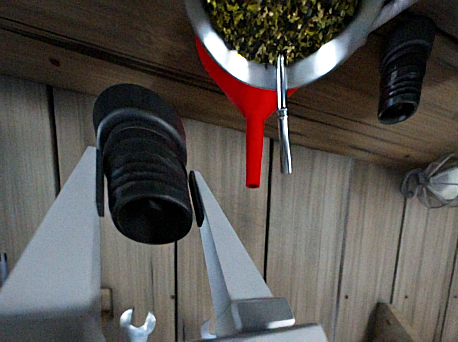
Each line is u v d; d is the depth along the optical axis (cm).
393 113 22.1
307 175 40.2
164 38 21.0
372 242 47.0
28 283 5.5
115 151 8.9
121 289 33.9
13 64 24.6
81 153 29.8
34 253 6.0
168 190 8.6
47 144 28.7
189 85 26.4
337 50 10.6
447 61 22.0
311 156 39.8
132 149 8.7
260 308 7.8
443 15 18.0
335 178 42.0
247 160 21.9
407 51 18.8
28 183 28.7
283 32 9.9
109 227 32.1
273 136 36.0
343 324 48.1
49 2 18.4
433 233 52.0
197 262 36.7
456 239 54.7
